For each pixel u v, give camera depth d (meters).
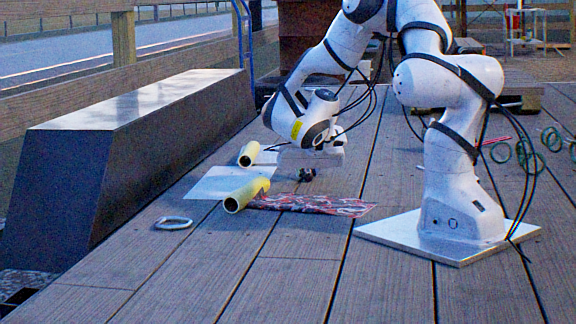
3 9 2.411
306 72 2.003
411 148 2.574
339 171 2.301
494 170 2.181
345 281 1.408
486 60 1.560
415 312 1.239
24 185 1.955
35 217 1.901
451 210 1.541
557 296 1.239
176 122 2.458
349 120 3.215
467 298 1.277
